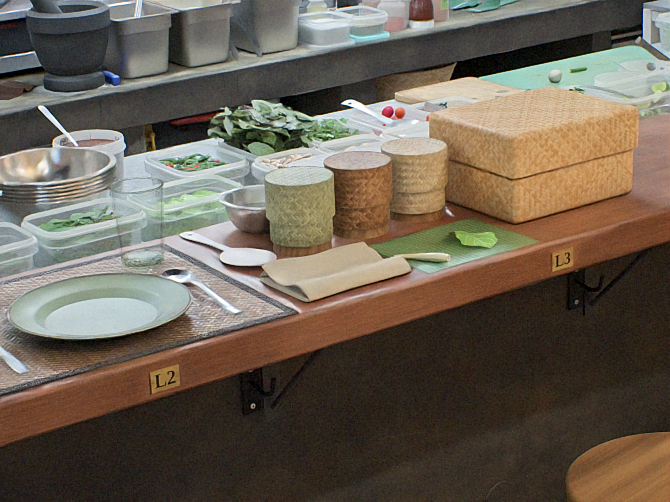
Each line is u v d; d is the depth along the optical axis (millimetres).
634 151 2716
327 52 4408
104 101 4053
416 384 2594
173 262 2277
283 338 2063
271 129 2706
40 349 1992
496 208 2392
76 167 2709
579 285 2731
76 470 2265
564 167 2393
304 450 2493
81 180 2551
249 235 2384
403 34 4577
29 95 4065
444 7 4719
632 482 2246
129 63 4166
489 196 2398
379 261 2186
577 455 2854
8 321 2087
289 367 2438
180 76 4194
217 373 2016
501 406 2716
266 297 2128
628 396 2894
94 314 2082
